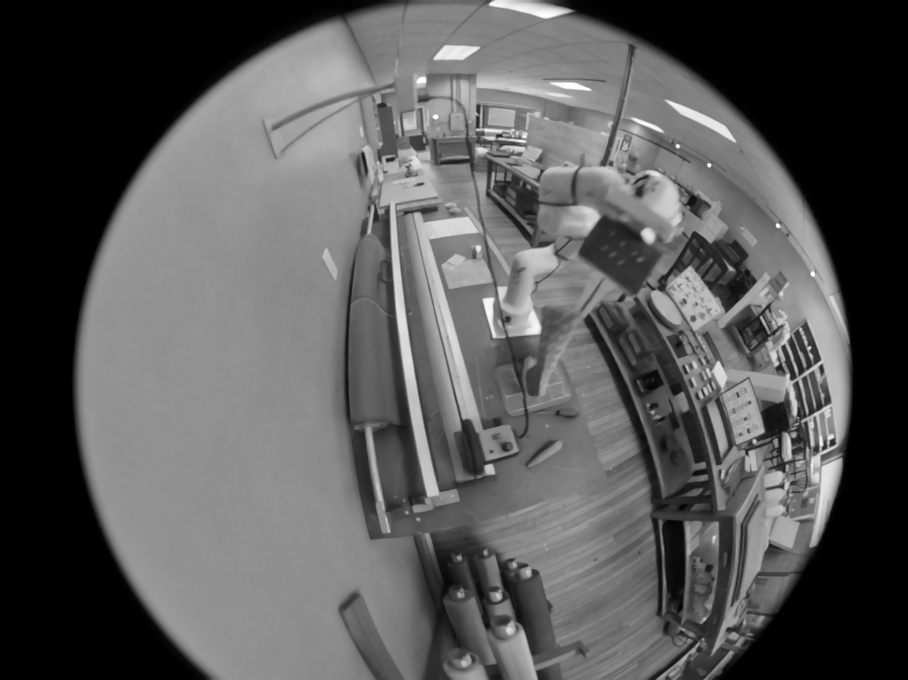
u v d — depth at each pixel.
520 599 0.596
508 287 0.666
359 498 0.558
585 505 1.298
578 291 2.085
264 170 0.201
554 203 0.337
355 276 0.742
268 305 0.320
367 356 0.600
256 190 0.205
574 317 0.309
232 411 0.208
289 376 0.380
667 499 1.072
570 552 1.165
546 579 1.092
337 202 0.706
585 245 0.250
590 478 0.586
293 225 0.387
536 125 1.634
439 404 0.681
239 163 0.119
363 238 0.849
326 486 0.417
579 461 0.608
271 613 0.109
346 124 0.640
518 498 0.572
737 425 0.651
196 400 0.141
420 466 0.497
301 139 0.286
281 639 0.086
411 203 1.318
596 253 0.246
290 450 0.332
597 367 1.725
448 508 0.563
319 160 0.453
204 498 0.115
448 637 0.534
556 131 1.439
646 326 1.943
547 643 0.463
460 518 0.552
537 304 1.982
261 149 0.155
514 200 2.476
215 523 0.115
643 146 2.773
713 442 0.716
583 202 0.279
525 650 0.282
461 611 0.561
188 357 0.131
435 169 3.986
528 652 0.283
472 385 0.706
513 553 1.190
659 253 0.192
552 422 0.659
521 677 0.218
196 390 0.143
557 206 0.339
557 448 0.598
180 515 0.069
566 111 3.819
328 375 0.570
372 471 0.498
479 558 0.977
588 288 0.278
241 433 0.218
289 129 0.205
